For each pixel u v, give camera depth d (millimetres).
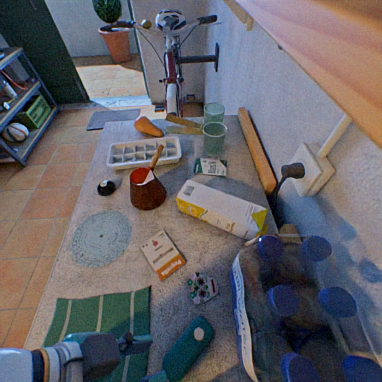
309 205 425
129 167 640
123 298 411
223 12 1140
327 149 343
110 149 661
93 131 2268
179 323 385
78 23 3374
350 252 324
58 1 3140
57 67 2350
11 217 1587
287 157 506
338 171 339
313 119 398
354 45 53
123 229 511
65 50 2209
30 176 1860
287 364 189
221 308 398
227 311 394
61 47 2188
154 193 519
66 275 447
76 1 3149
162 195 550
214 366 345
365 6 57
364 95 51
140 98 2692
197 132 754
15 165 1960
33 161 1988
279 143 548
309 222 430
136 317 391
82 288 429
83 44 3623
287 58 483
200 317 369
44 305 412
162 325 384
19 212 1614
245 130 725
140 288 426
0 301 1214
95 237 500
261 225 430
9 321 1148
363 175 292
